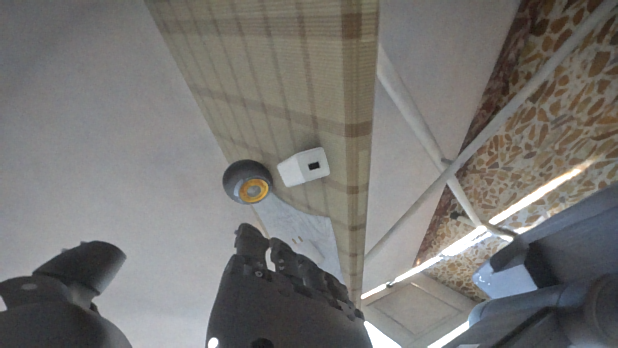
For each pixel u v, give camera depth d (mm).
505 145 621
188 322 646
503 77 518
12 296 53
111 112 273
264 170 253
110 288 448
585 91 468
